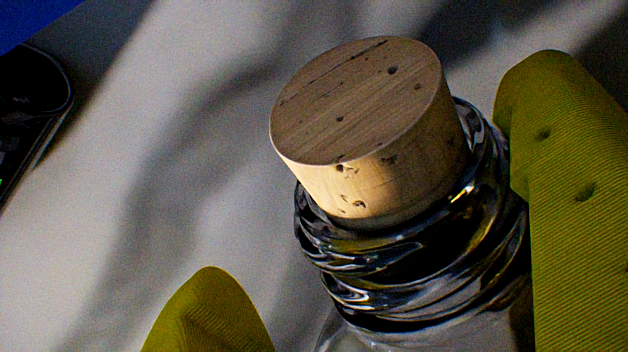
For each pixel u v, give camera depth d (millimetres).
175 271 172
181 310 149
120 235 169
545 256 112
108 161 161
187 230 168
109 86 154
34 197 165
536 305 109
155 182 163
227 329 151
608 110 121
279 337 179
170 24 149
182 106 156
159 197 164
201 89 154
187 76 153
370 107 126
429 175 126
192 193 164
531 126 124
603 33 147
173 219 167
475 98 153
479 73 151
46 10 72
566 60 131
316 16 147
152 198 165
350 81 129
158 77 153
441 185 127
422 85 125
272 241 168
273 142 128
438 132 125
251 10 147
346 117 126
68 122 158
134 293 175
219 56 151
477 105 154
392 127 123
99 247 170
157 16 148
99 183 163
